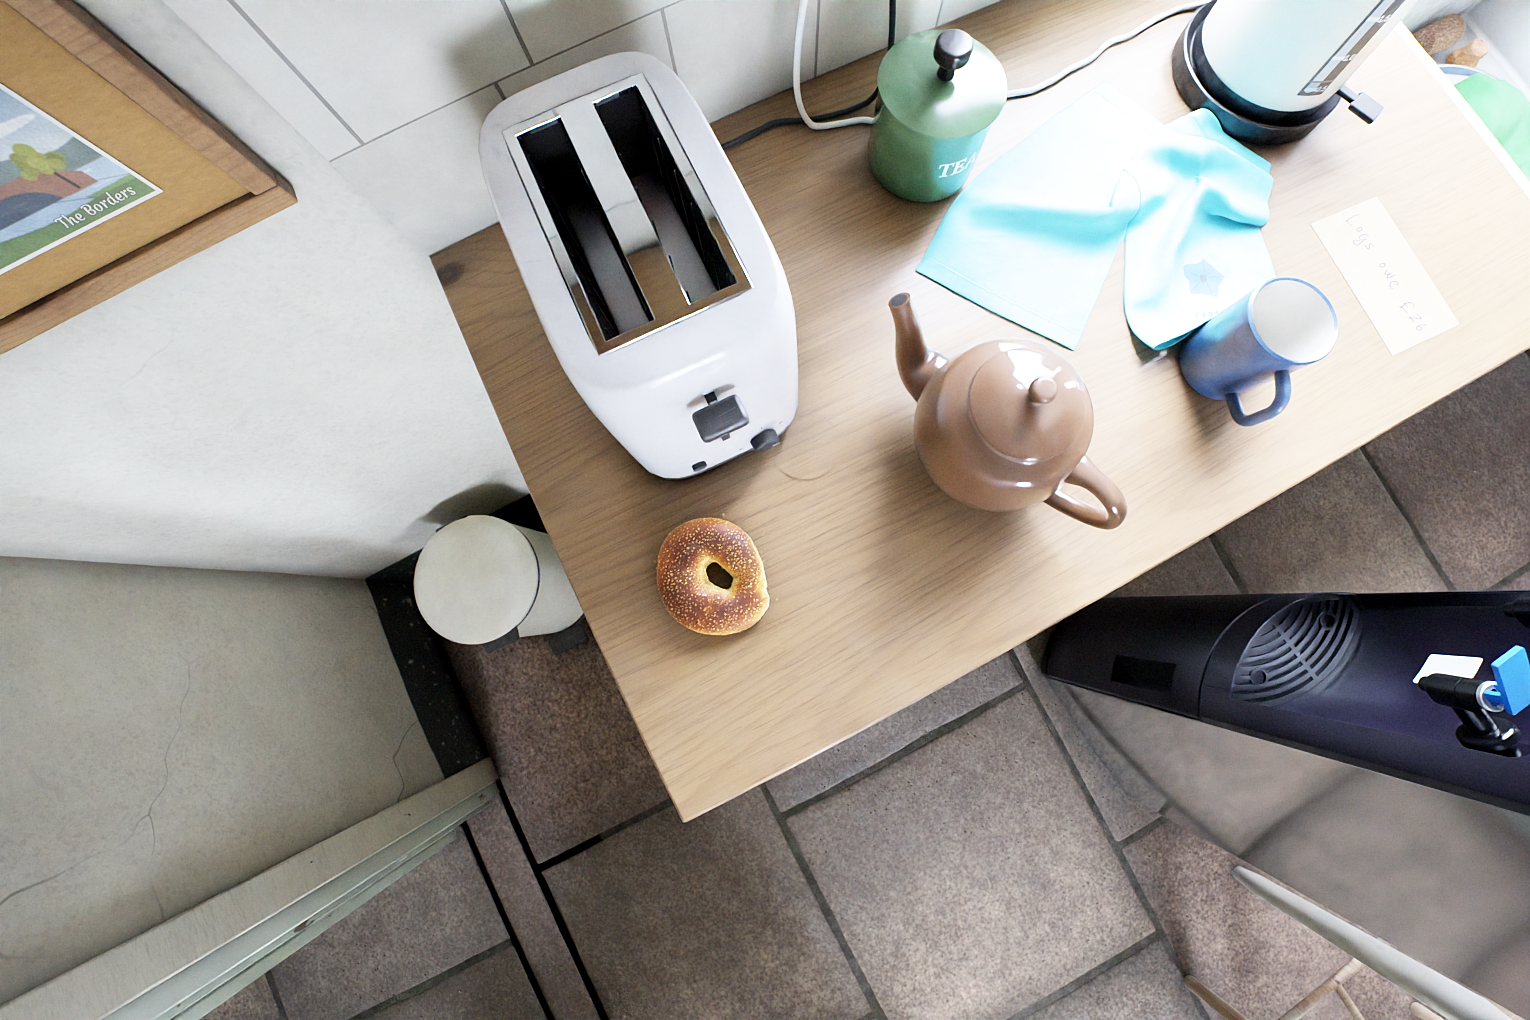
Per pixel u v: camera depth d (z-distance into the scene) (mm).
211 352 538
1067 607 498
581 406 531
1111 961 1274
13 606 624
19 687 595
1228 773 824
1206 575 1401
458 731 1311
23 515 600
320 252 505
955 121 464
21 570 647
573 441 526
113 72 310
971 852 1313
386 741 1088
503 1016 1270
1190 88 560
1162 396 526
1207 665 825
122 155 352
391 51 381
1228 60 525
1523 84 843
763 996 1272
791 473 519
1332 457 515
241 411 627
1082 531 508
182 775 711
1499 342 530
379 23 363
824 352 535
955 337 536
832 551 508
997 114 468
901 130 479
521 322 544
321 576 1129
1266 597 854
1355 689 715
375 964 1288
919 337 443
